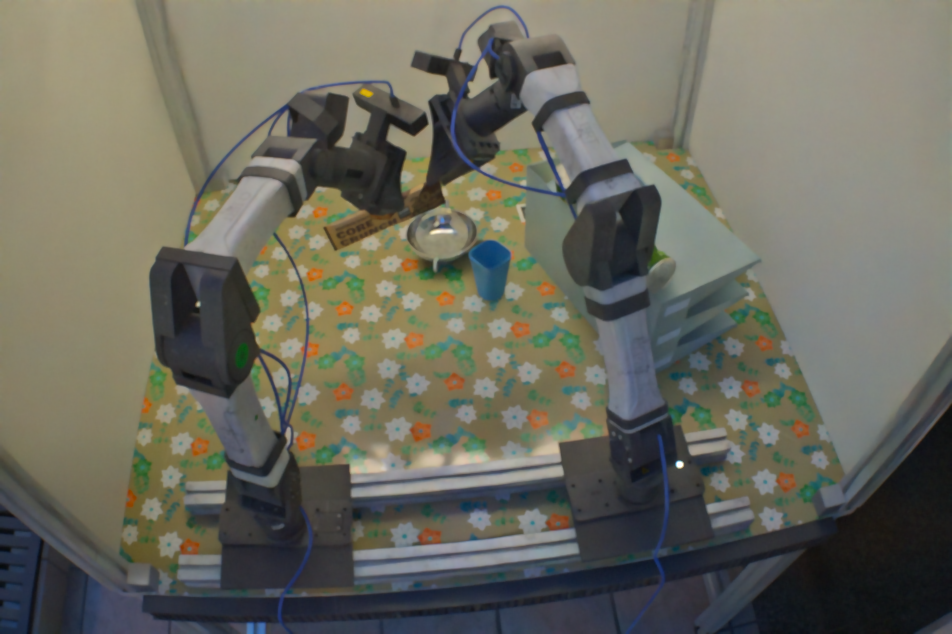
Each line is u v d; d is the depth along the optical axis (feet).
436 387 3.710
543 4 4.311
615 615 5.352
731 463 3.333
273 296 4.184
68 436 2.691
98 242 3.235
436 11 4.264
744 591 4.161
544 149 2.628
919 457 6.188
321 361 3.835
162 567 2.930
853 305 3.108
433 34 4.390
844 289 3.183
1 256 2.283
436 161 3.071
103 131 3.323
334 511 3.004
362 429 3.527
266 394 3.675
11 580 4.809
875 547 5.548
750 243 4.281
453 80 3.012
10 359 2.289
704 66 4.623
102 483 2.945
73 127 2.960
